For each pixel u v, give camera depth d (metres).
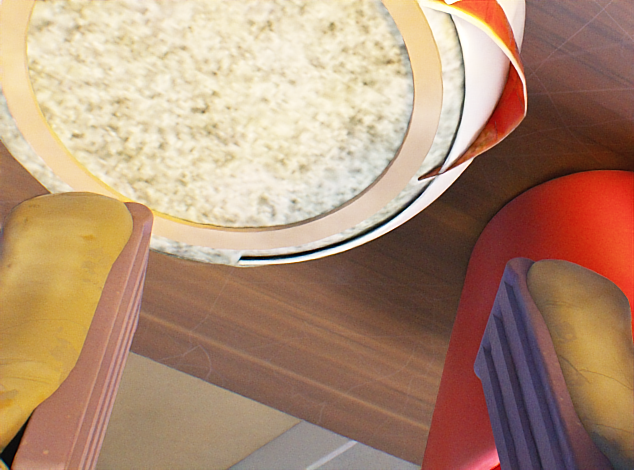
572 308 0.107
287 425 1.952
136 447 1.986
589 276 0.114
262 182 0.179
